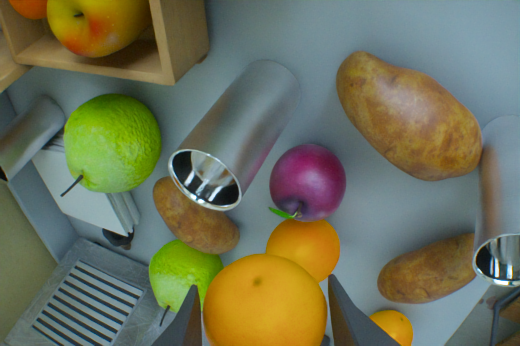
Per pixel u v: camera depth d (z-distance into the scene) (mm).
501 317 1786
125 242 531
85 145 325
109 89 387
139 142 342
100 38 232
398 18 235
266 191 394
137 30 249
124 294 568
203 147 230
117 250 646
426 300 318
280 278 189
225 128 242
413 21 232
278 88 279
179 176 258
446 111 225
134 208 509
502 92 234
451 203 313
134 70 270
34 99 457
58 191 505
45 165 473
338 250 359
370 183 335
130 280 591
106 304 559
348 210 367
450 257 304
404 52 248
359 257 406
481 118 253
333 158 307
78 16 234
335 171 300
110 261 616
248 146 244
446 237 339
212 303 192
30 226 595
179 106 364
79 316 541
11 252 561
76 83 402
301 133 330
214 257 484
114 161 333
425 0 219
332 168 300
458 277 299
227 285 191
